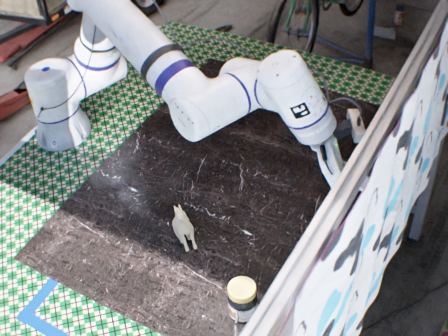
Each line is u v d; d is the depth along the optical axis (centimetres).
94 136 202.0
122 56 192.2
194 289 157.2
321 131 118.7
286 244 164.6
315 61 222.9
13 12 361.0
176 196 179.6
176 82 117.2
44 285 161.8
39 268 165.7
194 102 114.5
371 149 90.1
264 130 196.6
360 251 104.9
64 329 152.0
